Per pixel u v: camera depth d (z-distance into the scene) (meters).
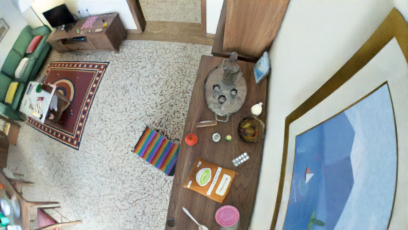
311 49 0.510
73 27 1.835
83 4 1.694
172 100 1.966
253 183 0.886
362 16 0.225
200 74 1.103
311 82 0.504
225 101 1.038
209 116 1.011
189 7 2.527
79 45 2.016
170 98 1.974
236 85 1.074
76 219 1.433
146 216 1.535
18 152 1.643
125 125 1.864
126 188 1.629
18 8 1.244
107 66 2.135
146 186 1.648
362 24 0.231
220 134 0.977
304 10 0.554
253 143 0.960
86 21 1.846
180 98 1.974
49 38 1.818
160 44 2.245
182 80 2.051
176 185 0.882
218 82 1.080
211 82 1.079
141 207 1.567
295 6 0.651
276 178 0.662
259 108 0.966
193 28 2.345
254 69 1.102
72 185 1.586
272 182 0.695
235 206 0.844
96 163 1.704
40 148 1.711
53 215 1.392
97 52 2.241
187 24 2.377
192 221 0.814
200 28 2.345
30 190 1.456
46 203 1.214
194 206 0.844
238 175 0.902
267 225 0.594
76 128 1.832
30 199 1.400
